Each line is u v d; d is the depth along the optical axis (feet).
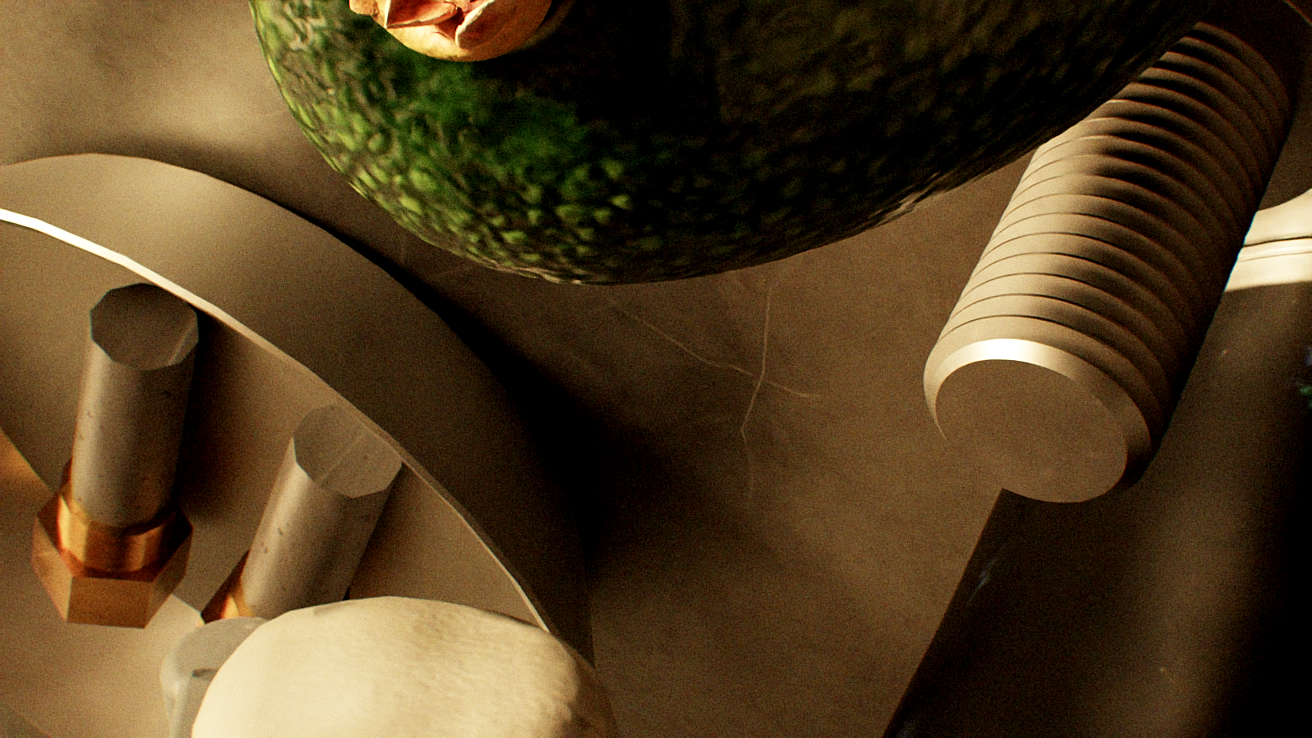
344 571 1.118
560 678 0.209
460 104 0.356
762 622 1.128
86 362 1.087
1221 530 0.716
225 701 0.206
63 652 1.309
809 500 1.041
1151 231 0.619
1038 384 0.594
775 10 0.348
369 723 0.200
